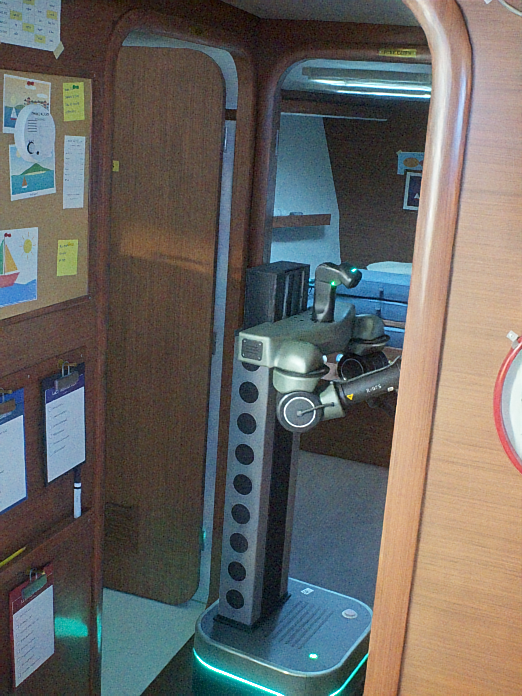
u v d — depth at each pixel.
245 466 2.526
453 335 1.195
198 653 2.621
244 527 2.570
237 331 2.448
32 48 1.693
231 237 2.827
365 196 6.022
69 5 1.781
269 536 2.632
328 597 2.853
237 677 2.543
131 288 2.973
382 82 4.011
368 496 4.279
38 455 1.933
